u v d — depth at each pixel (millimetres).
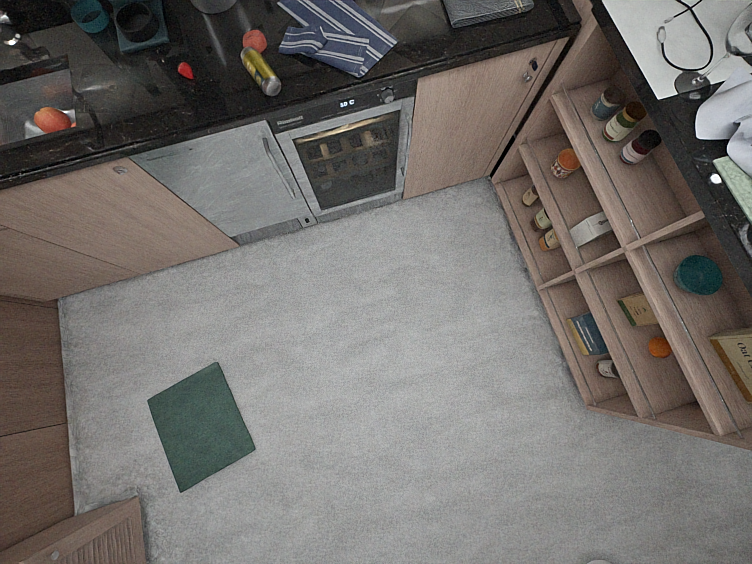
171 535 1519
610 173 1096
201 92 941
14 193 978
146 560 1498
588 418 1582
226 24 991
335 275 1765
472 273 1749
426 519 1507
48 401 1573
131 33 939
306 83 939
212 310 1741
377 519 1512
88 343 1720
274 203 1426
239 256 1802
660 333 1253
